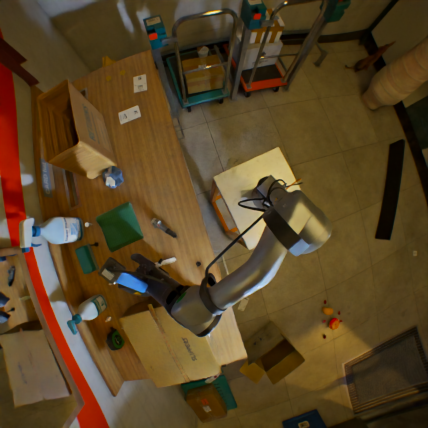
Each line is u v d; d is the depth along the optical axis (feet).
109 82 2.229
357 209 4.991
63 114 1.834
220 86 4.489
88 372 1.654
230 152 5.046
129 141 2.194
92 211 2.162
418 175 5.039
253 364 4.176
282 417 4.721
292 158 5.043
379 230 4.826
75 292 1.991
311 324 4.865
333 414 4.717
